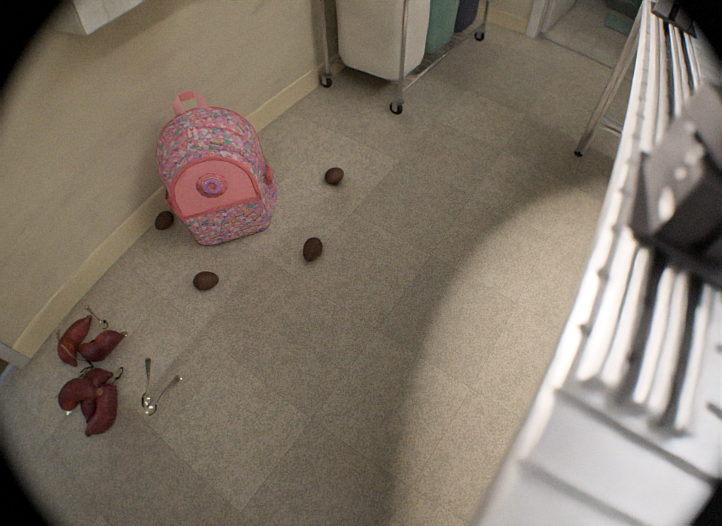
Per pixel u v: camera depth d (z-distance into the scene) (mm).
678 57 435
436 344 1038
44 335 1013
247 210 1102
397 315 1083
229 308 1094
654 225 240
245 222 1142
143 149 1074
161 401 947
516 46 1913
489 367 1002
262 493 838
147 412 924
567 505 178
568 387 213
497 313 1084
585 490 181
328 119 1528
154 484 831
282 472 866
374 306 1098
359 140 1458
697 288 237
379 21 1252
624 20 2353
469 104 1590
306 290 1124
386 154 1416
